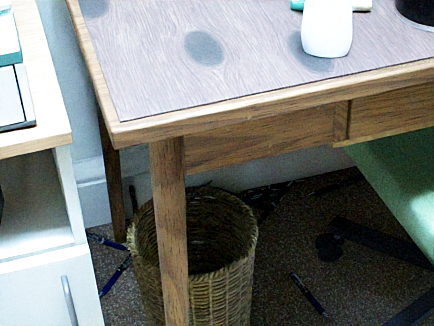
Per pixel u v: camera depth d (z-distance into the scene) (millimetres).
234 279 1443
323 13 944
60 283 1266
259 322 1637
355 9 1048
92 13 1072
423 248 1189
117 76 970
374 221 1825
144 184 1807
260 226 1826
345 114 1013
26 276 1237
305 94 944
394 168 1248
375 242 1637
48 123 1110
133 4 1084
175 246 1103
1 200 1300
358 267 1731
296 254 1763
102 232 1829
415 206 1194
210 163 1001
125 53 1003
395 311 1645
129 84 957
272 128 994
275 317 1645
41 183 1353
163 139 928
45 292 1269
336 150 1908
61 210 1306
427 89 1021
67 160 1153
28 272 1233
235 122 940
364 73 963
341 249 1721
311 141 1025
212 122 931
